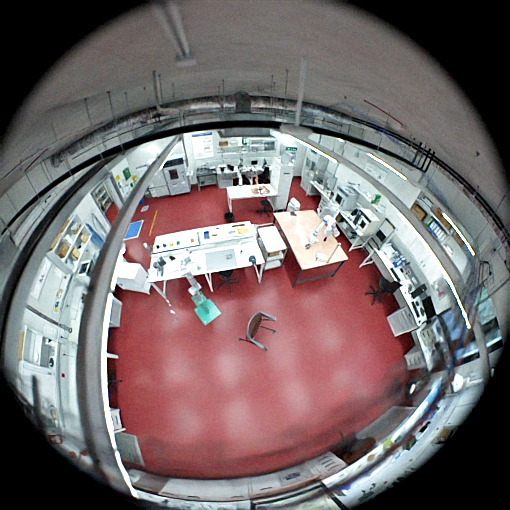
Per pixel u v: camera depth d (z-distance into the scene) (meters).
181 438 1.574
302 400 2.184
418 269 2.560
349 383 2.270
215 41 0.237
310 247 3.480
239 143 5.827
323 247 3.491
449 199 1.402
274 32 0.172
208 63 0.488
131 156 4.866
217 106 2.032
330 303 3.505
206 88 1.405
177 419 1.850
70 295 2.020
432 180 1.710
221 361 2.726
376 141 2.882
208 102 1.903
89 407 0.162
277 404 2.169
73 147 1.450
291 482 0.713
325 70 0.446
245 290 3.741
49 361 0.893
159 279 2.843
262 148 5.914
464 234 0.862
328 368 2.558
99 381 0.260
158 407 1.948
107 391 1.859
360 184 4.112
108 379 1.980
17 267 0.217
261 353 2.847
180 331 3.061
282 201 5.340
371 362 2.474
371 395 1.965
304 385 2.384
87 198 2.845
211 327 3.166
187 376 2.474
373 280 3.872
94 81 0.200
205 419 1.931
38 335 0.872
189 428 1.757
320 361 2.674
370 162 3.411
